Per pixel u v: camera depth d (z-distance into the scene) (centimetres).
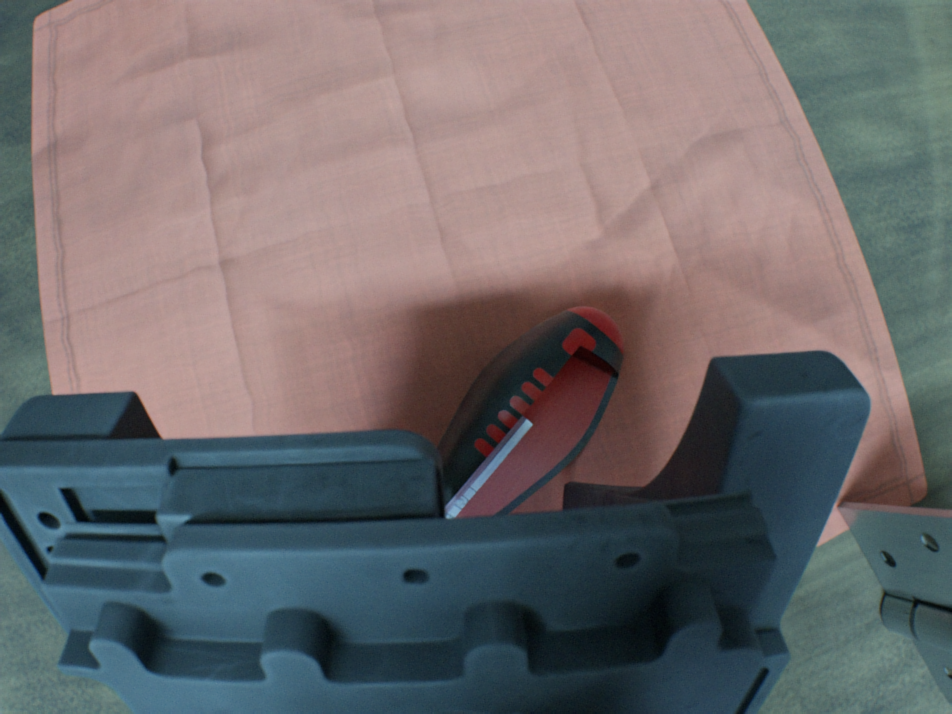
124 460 6.9
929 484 20.3
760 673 10.5
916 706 19.0
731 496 7.1
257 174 21.6
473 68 22.2
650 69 22.3
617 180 21.6
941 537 14.9
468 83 22.1
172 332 20.8
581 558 6.1
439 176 21.5
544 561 6.1
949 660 17.5
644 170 21.6
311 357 20.6
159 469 6.8
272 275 21.0
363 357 20.6
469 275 21.1
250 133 21.8
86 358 20.6
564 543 5.9
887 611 19.1
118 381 20.6
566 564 6.1
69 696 18.9
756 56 22.5
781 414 7.6
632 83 22.2
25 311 21.0
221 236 21.2
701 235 21.4
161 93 22.1
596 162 21.7
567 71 22.3
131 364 20.6
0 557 19.6
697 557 6.5
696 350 20.7
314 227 21.3
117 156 21.7
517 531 6.0
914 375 20.9
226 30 22.5
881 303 21.3
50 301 20.9
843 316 21.0
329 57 22.3
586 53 22.4
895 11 23.4
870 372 20.7
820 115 22.4
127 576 6.4
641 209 21.4
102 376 20.6
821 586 19.8
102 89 22.1
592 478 20.1
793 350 20.8
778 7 23.2
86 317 20.9
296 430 20.3
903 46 23.1
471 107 22.0
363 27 22.6
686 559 6.5
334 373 20.6
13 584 19.5
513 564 6.1
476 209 21.4
